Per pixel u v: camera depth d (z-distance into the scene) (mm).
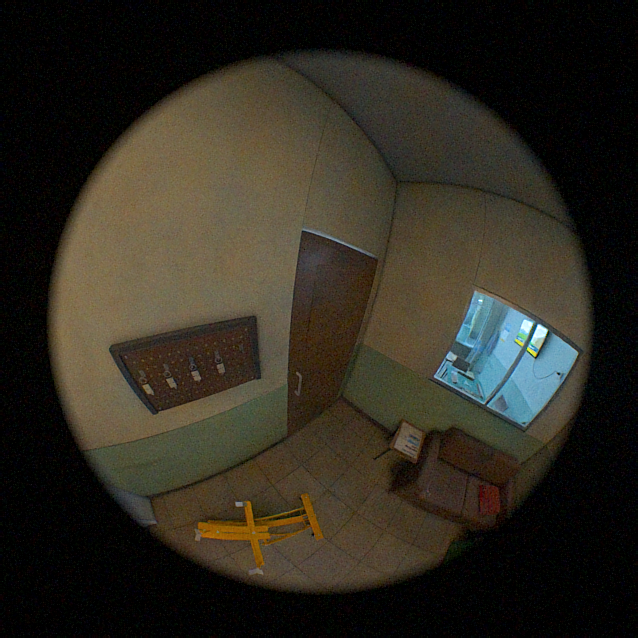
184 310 348
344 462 1137
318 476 964
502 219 377
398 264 1182
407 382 1290
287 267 589
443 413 989
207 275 370
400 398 1362
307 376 1074
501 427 467
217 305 435
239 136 180
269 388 810
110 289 125
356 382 1798
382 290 1358
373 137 446
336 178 521
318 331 933
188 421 438
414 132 281
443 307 961
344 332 1209
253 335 563
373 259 1101
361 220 796
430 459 714
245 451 873
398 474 938
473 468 459
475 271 697
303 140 310
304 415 1379
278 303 634
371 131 394
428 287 1029
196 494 404
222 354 493
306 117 231
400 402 1364
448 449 735
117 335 167
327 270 766
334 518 533
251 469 889
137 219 127
